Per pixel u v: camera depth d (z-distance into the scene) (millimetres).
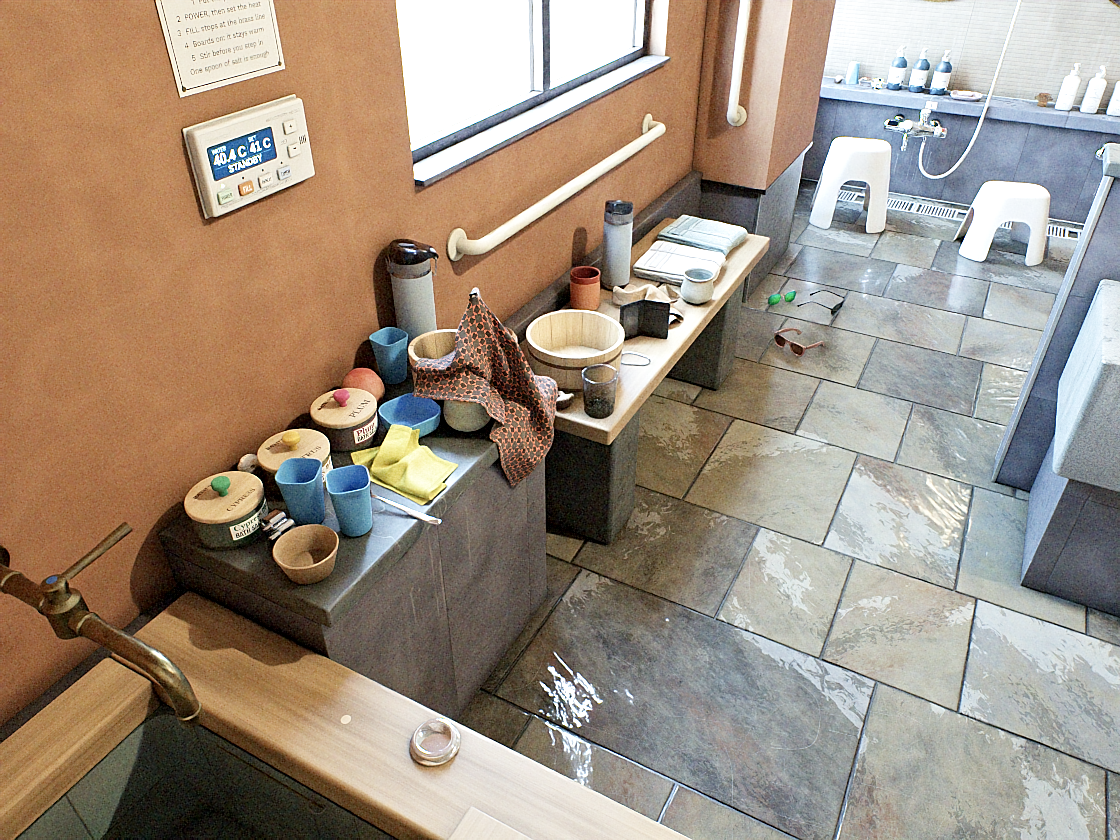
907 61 4120
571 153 2198
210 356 1298
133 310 1154
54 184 1009
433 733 1116
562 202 2229
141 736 1198
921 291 3390
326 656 1236
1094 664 1854
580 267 2246
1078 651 1884
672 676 1822
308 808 1106
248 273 1321
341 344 1573
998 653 1878
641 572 2080
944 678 1821
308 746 1101
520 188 2010
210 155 1170
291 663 1211
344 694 1168
